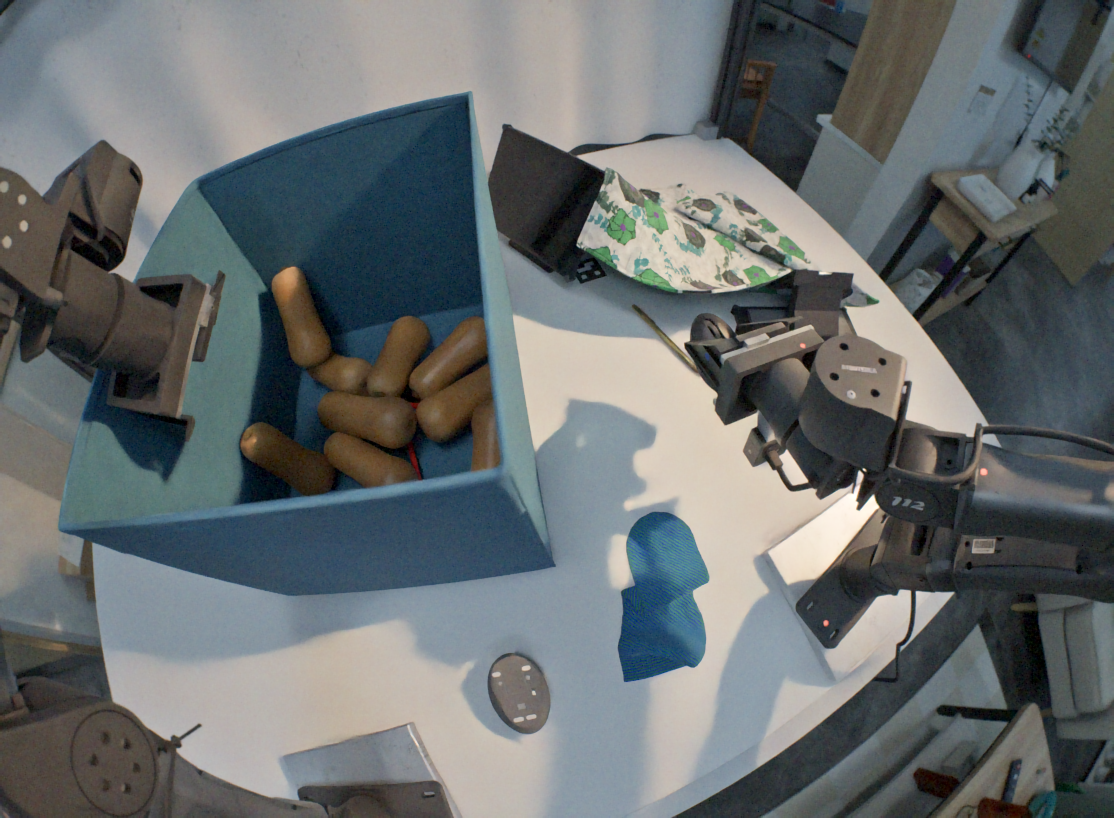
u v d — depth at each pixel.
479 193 0.259
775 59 3.077
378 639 0.431
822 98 2.680
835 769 0.864
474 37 0.537
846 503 0.476
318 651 0.419
